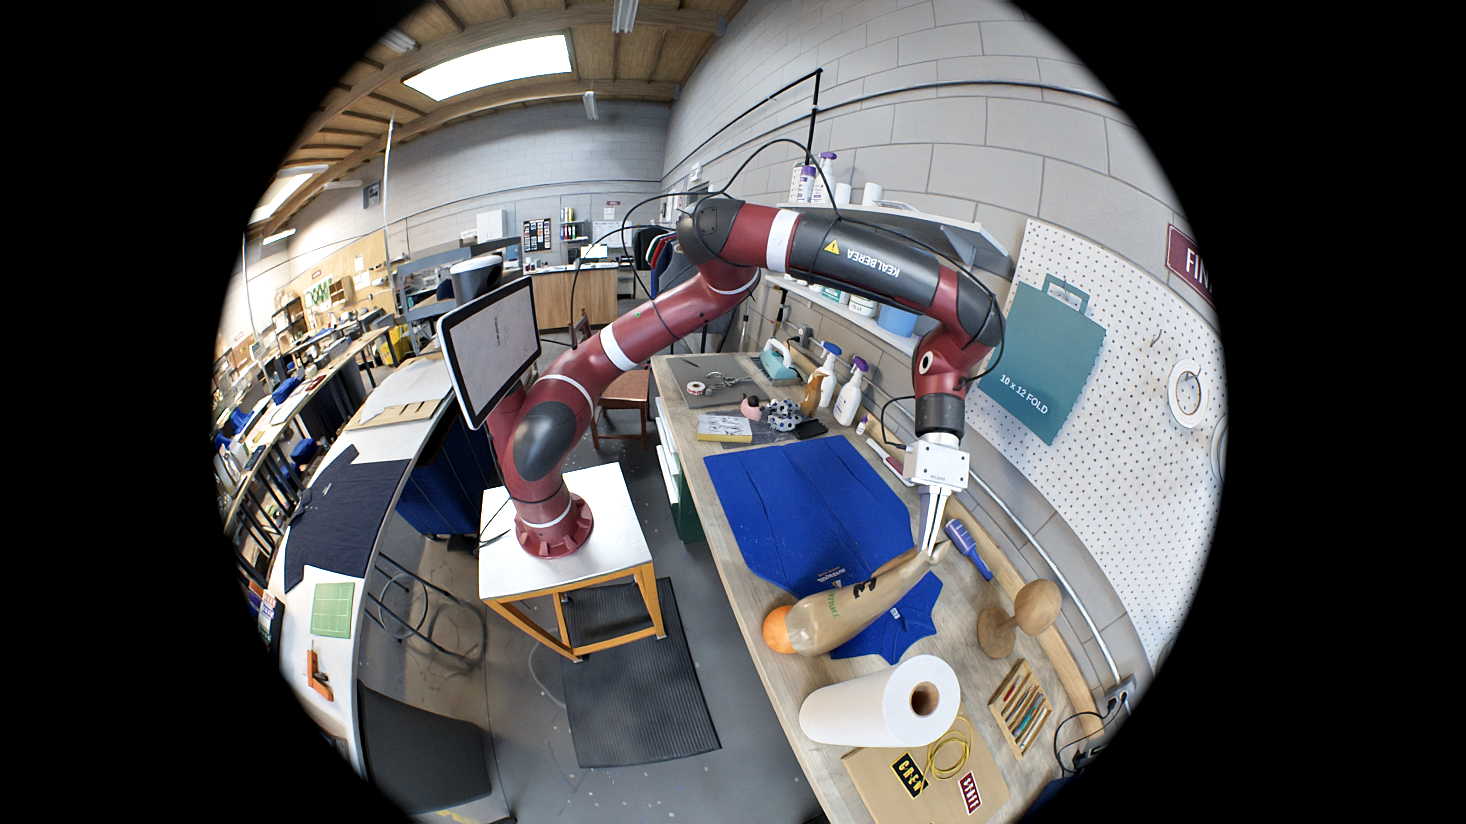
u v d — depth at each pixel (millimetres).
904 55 389
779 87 1112
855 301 893
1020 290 424
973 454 684
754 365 1451
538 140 3531
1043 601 293
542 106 3053
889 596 345
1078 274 283
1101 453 286
